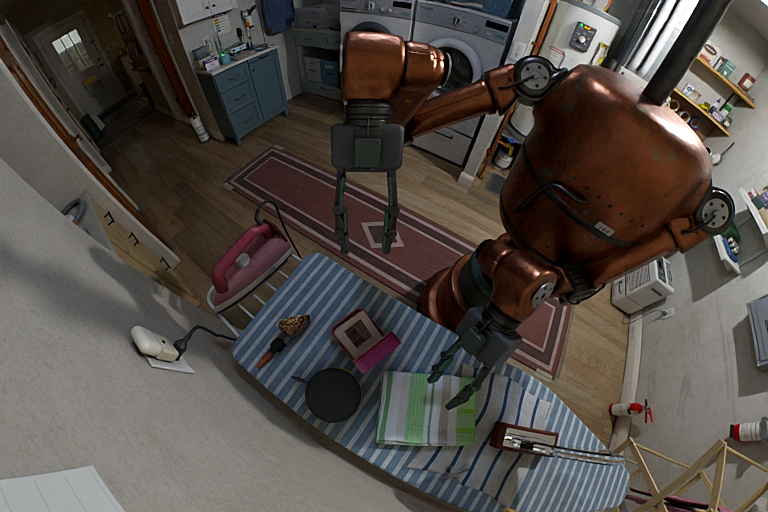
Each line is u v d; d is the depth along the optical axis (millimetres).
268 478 231
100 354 183
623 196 329
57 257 219
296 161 2178
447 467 426
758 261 519
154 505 91
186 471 149
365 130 284
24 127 402
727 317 642
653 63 849
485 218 1934
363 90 262
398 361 556
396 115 397
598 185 355
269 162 2165
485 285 929
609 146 307
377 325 574
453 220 1902
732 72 575
